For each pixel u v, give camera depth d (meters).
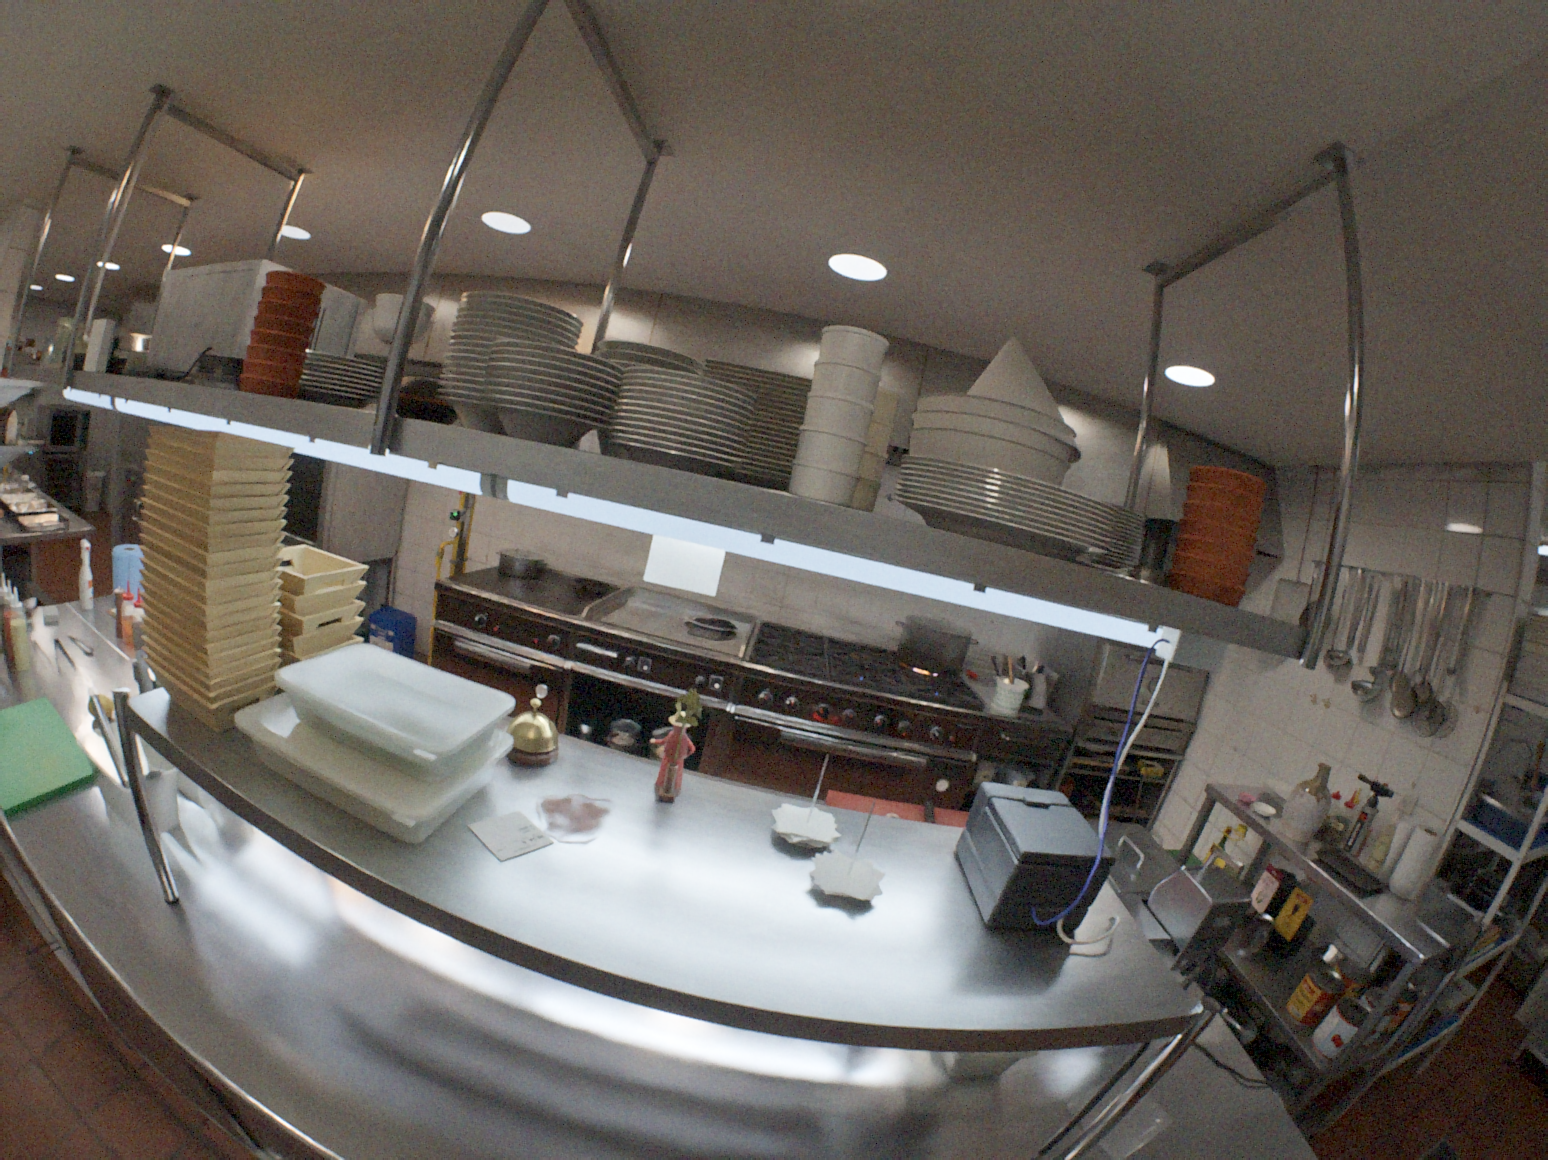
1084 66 0.568
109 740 0.625
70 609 1.085
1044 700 2.867
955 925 0.600
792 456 0.940
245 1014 0.429
